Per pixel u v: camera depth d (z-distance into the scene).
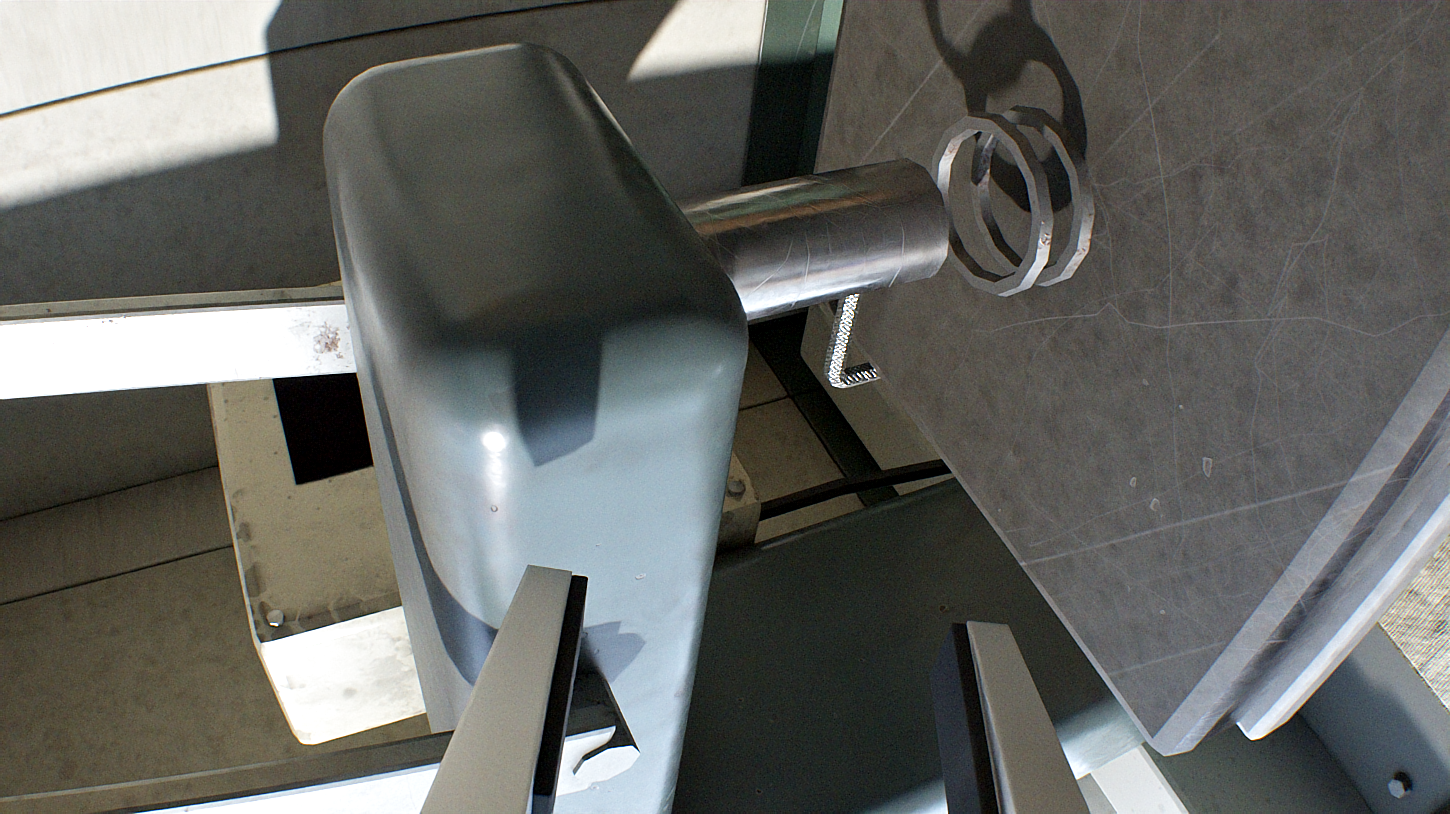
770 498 0.608
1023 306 0.242
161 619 0.513
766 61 0.562
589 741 0.171
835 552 0.362
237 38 0.435
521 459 0.140
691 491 0.161
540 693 0.112
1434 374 0.147
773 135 0.599
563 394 0.138
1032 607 0.351
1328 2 0.148
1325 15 0.149
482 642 0.171
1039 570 0.258
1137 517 0.221
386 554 0.330
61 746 0.454
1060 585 0.252
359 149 0.166
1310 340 0.169
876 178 0.198
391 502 0.212
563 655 0.120
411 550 0.193
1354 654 0.377
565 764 0.174
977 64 0.235
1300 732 0.438
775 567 0.355
